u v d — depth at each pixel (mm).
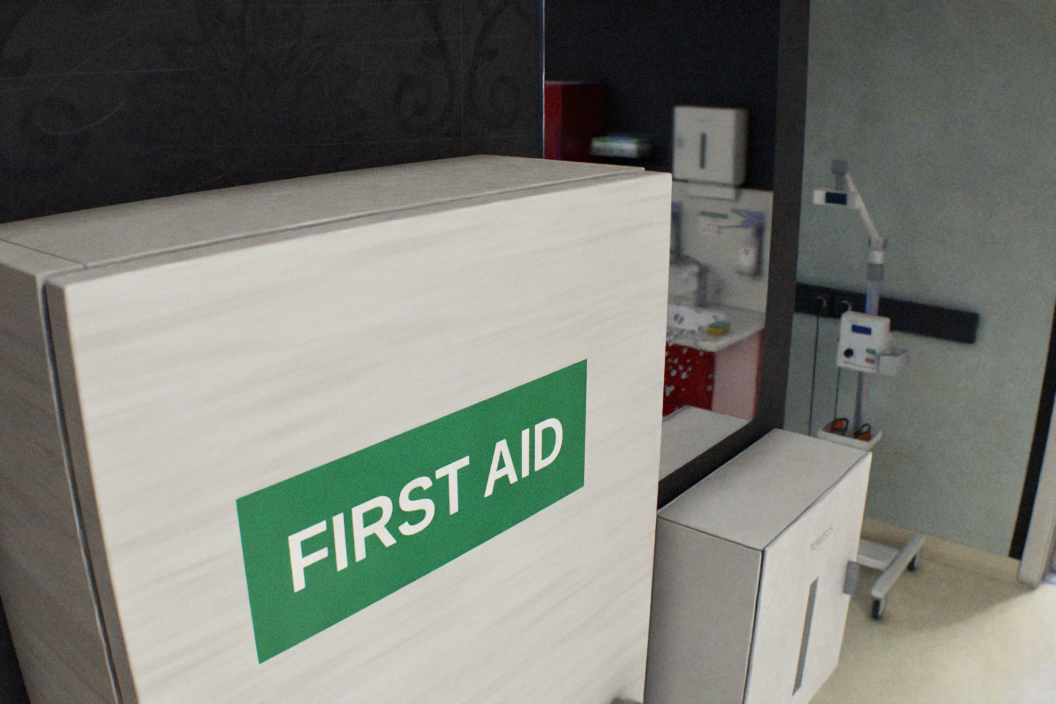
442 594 438
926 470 3550
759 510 891
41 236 348
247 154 480
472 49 594
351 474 377
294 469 354
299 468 356
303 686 378
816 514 903
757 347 1011
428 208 400
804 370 3824
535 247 443
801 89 998
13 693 423
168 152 444
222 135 466
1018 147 3042
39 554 347
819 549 936
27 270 286
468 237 406
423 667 437
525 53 634
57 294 274
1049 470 3199
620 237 498
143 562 308
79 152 407
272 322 333
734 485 947
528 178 489
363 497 385
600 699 584
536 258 445
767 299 1020
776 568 843
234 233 341
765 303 1007
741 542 833
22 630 400
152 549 310
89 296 276
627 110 734
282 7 477
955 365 3383
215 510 328
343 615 388
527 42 633
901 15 3207
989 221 3176
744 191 919
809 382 3821
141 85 424
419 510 413
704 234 869
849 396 3712
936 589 3371
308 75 500
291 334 341
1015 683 2771
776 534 844
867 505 3757
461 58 588
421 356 397
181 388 308
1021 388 3225
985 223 3188
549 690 532
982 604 3245
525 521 479
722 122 859
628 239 504
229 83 462
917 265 3401
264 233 347
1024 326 3171
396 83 550
